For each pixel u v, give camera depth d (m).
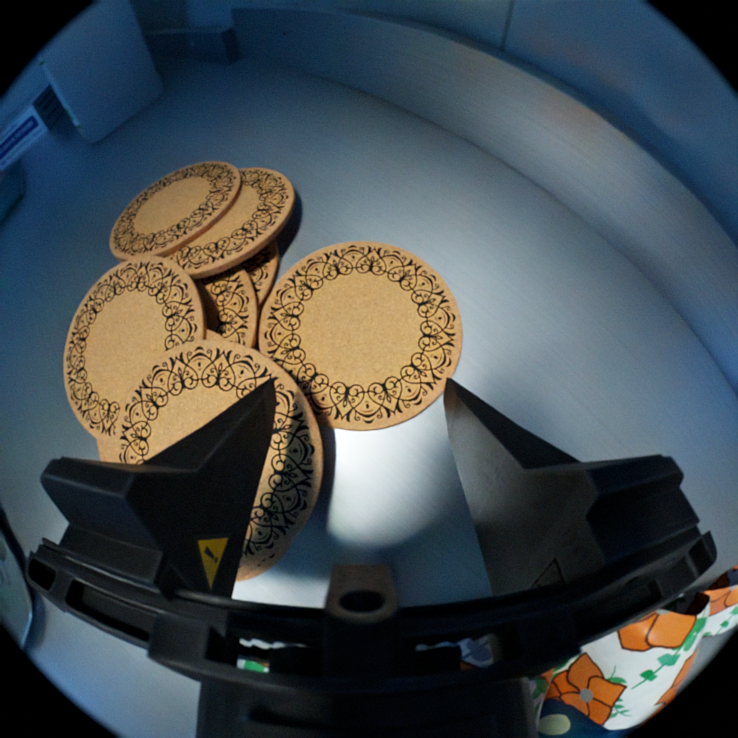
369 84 0.231
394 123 0.228
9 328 0.185
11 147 0.294
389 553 0.145
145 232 0.179
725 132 0.078
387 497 0.153
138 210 0.193
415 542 0.147
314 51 0.227
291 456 0.139
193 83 0.304
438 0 0.143
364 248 0.186
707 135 0.092
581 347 0.173
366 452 0.160
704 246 0.129
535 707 0.084
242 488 0.094
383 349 0.169
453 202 0.202
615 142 0.136
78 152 0.283
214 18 0.265
